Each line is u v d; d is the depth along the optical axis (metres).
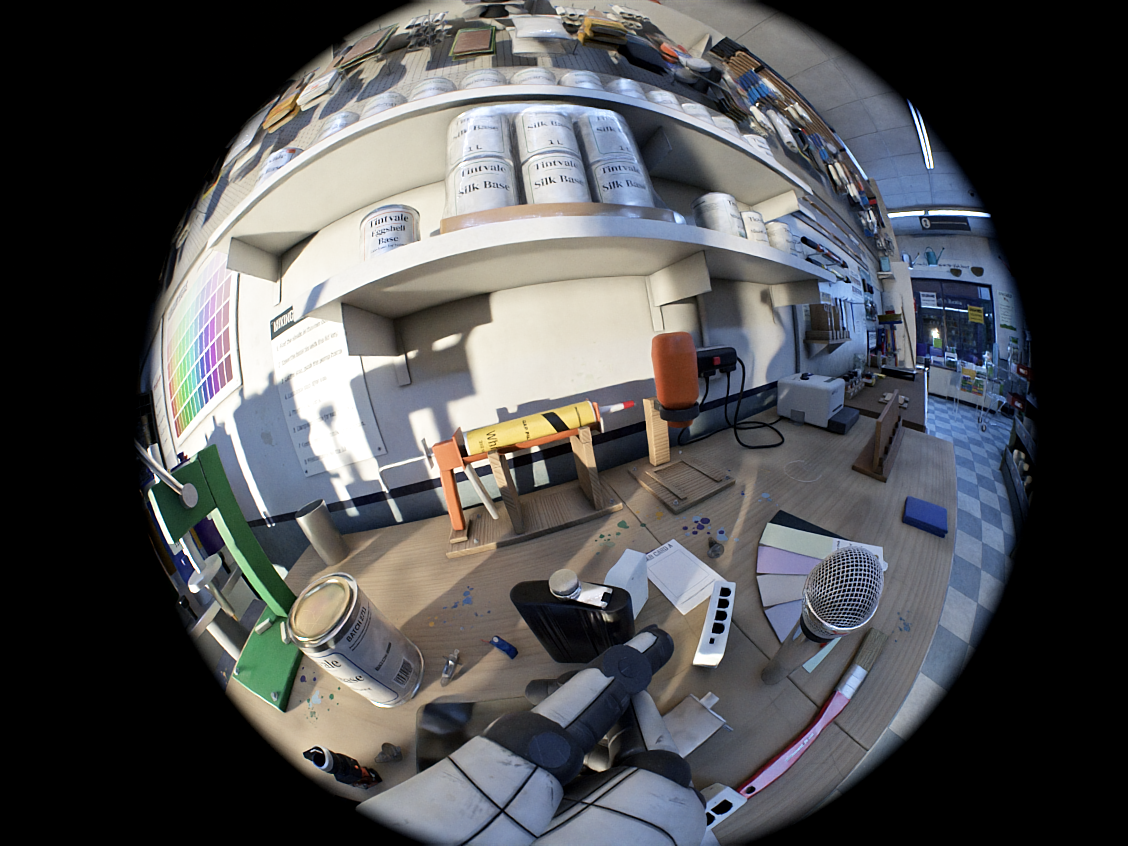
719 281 0.616
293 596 0.171
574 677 0.065
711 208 0.369
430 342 0.443
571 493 0.503
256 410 0.287
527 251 0.300
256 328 0.244
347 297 0.217
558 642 0.172
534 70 0.154
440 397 0.474
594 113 0.223
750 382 0.732
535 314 0.497
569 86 0.185
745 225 0.427
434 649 0.194
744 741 0.063
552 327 0.514
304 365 0.337
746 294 0.657
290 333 0.302
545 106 0.195
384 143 0.163
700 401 0.677
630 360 0.585
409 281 0.268
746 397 0.739
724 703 0.109
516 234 0.243
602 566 0.323
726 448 0.576
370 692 0.090
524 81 0.168
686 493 0.429
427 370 0.453
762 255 0.358
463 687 0.151
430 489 0.504
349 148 0.124
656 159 0.345
